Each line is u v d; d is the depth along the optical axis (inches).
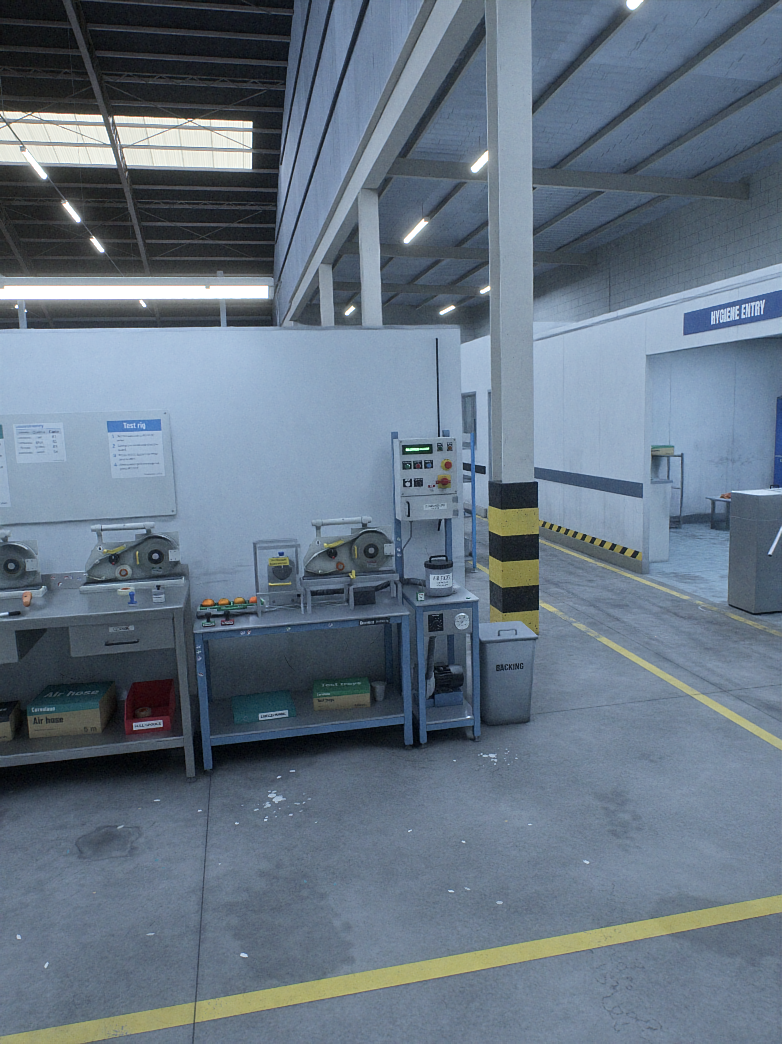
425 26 287.25
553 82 339.12
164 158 1031.82
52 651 157.31
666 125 388.84
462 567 173.52
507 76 205.53
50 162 1018.10
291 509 163.53
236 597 163.71
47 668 157.57
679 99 357.85
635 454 307.01
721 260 499.40
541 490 404.93
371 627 171.00
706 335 256.25
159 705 155.67
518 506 222.53
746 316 235.51
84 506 154.04
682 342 270.14
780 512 239.10
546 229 582.69
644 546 306.37
